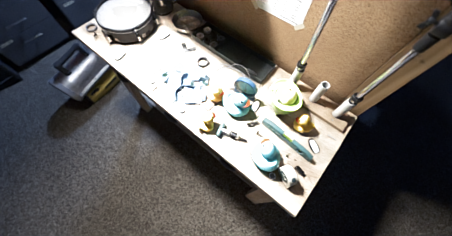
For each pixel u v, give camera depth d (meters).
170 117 0.915
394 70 0.547
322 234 1.365
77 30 0.991
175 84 0.863
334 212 1.425
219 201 1.430
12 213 1.357
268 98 0.866
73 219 1.354
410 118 1.759
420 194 1.495
